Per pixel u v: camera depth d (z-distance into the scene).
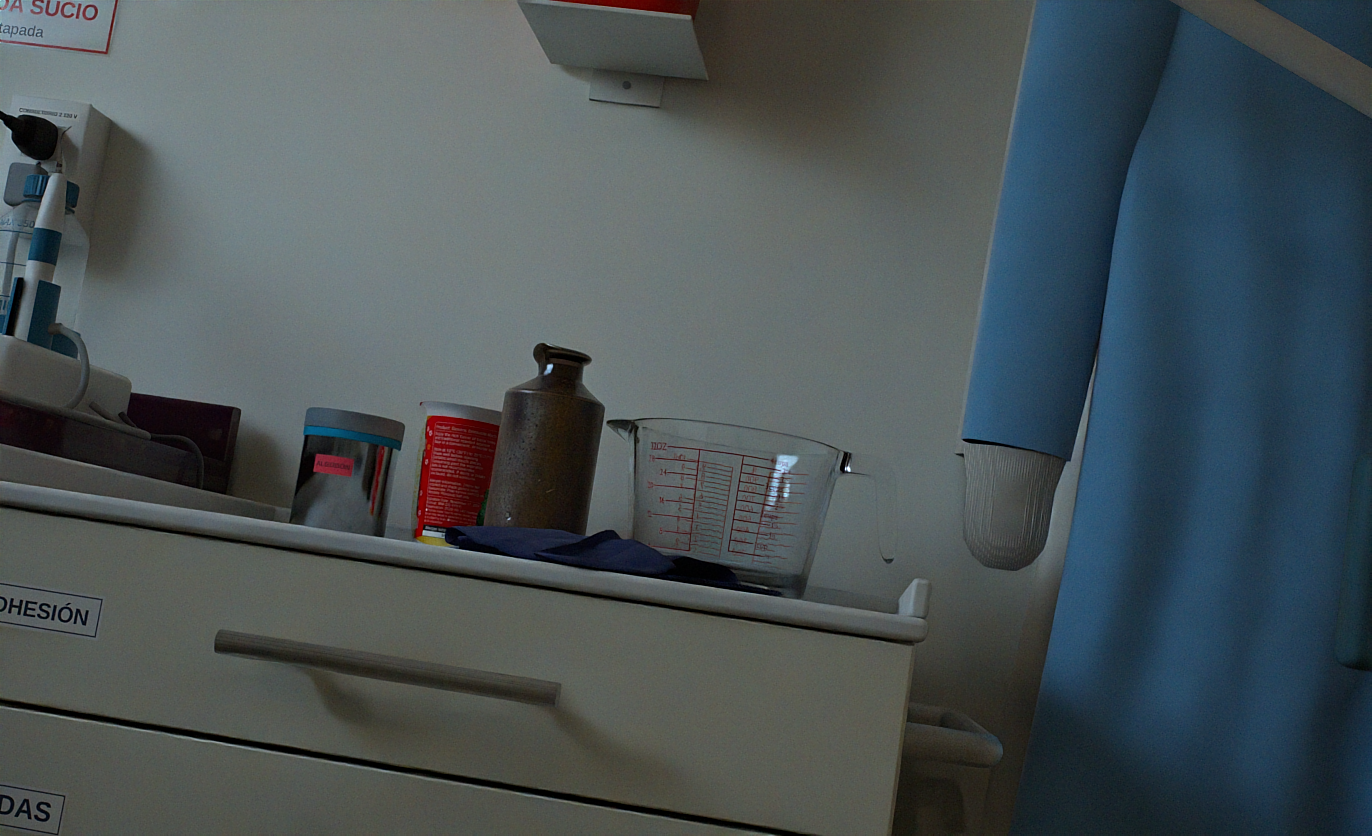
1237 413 1.113
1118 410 1.129
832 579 1.310
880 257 1.339
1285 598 1.094
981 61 1.351
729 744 0.814
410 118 1.398
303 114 1.409
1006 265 1.164
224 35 1.426
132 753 0.846
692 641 0.822
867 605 1.254
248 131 1.412
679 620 0.824
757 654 0.818
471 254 1.377
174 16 1.433
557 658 0.829
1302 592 1.089
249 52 1.422
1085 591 1.117
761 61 1.371
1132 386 1.127
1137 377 1.127
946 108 1.349
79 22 1.442
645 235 1.363
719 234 1.356
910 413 1.320
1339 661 0.917
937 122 1.349
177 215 1.409
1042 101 1.168
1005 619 1.292
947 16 1.359
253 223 1.401
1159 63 1.163
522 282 1.369
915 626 0.808
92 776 0.846
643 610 0.827
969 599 1.297
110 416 1.239
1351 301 1.106
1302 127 1.133
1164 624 1.110
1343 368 1.101
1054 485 1.146
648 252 1.361
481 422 1.215
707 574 0.961
